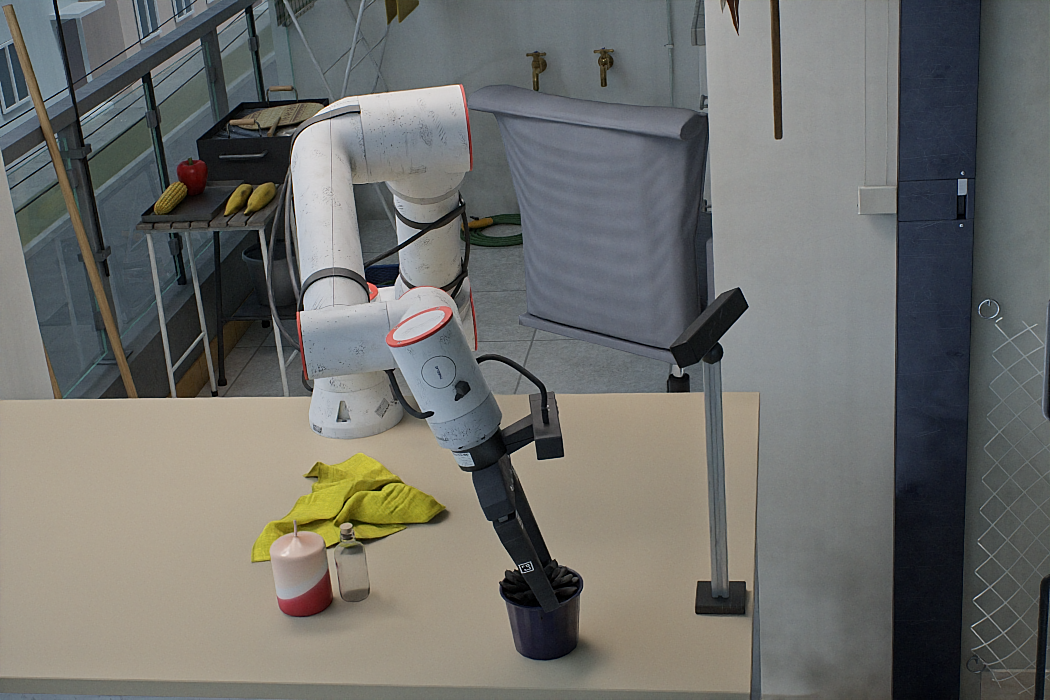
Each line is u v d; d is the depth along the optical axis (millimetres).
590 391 4335
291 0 5174
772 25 737
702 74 4636
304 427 2484
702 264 3533
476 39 5619
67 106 3831
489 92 3414
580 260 3414
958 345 2613
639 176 3209
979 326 2626
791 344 2683
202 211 4064
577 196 3340
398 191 2135
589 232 3364
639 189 3224
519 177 3463
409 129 2049
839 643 2901
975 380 2665
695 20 4687
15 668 1908
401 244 2071
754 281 2647
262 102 4687
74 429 2548
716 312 1775
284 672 1854
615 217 3295
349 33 5672
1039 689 1171
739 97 2528
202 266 4750
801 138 2541
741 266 2640
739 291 1837
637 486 2213
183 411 2580
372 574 2047
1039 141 2493
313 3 5433
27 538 2215
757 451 2284
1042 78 2454
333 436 2436
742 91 2524
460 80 5686
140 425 2542
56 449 2482
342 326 1770
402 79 5713
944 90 2452
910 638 2843
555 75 5633
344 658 1871
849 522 2801
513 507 1714
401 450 2380
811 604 2877
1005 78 2462
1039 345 2626
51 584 2089
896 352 2633
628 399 2485
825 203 2578
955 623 2819
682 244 3260
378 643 1895
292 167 2036
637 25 5525
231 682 1846
